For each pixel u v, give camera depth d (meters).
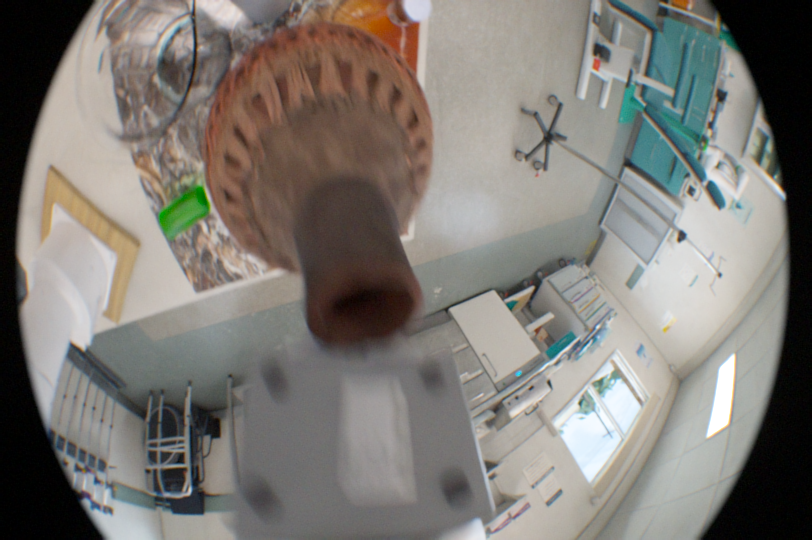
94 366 0.780
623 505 1.081
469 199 1.531
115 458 0.703
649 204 0.805
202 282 0.279
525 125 1.335
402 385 0.059
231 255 0.281
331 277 0.068
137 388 1.166
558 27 0.943
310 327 0.073
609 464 1.407
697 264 1.633
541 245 2.354
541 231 2.184
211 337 1.285
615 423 1.777
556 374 2.261
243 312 1.298
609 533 0.900
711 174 0.945
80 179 0.108
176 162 0.183
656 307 2.326
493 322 2.075
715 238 1.327
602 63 1.098
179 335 1.149
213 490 1.251
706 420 0.814
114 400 0.900
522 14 0.857
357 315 0.101
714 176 0.920
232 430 1.265
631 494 1.117
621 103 1.563
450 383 0.061
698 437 0.787
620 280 2.927
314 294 0.068
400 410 0.054
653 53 0.643
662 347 2.218
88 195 0.124
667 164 1.570
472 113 1.159
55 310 0.073
